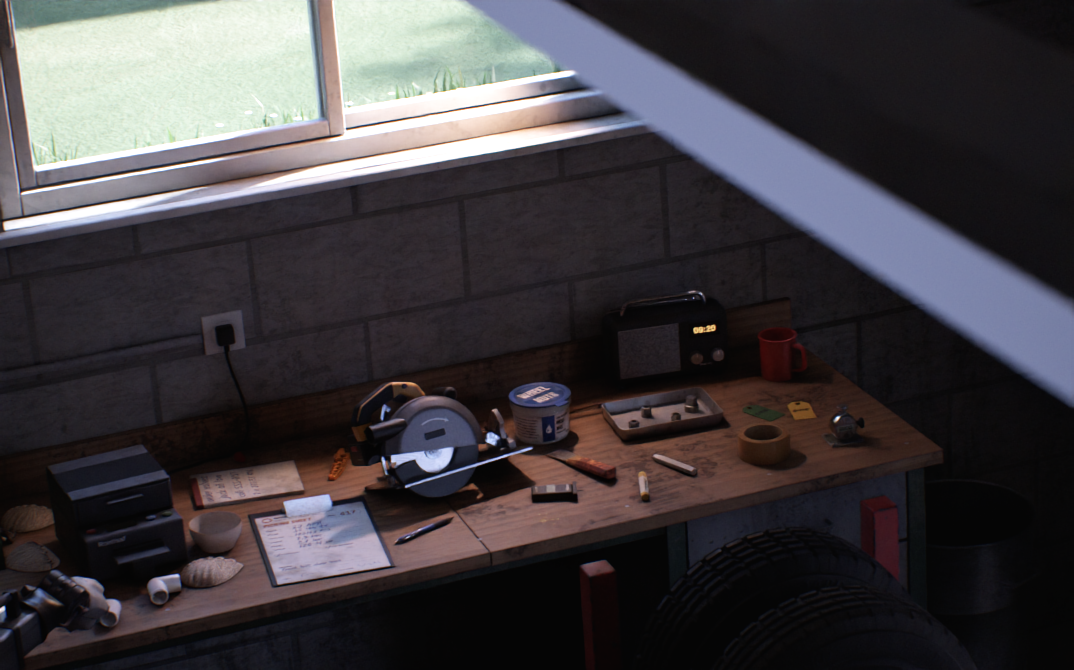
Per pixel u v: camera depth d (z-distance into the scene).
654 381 5.727
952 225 0.757
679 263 5.776
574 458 5.349
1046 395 6.240
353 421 5.220
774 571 3.514
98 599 4.648
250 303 5.449
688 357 5.694
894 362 6.057
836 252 5.908
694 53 0.909
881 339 6.024
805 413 5.518
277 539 5.117
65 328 5.323
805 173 0.849
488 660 5.862
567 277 5.690
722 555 3.560
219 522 5.148
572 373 5.742
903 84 0.801
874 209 0.807
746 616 3.509
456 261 5.584
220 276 5.406
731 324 5.844
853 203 0.820
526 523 5.122
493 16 1.113
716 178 5.740
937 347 6.086
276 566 5.009
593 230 5.675
